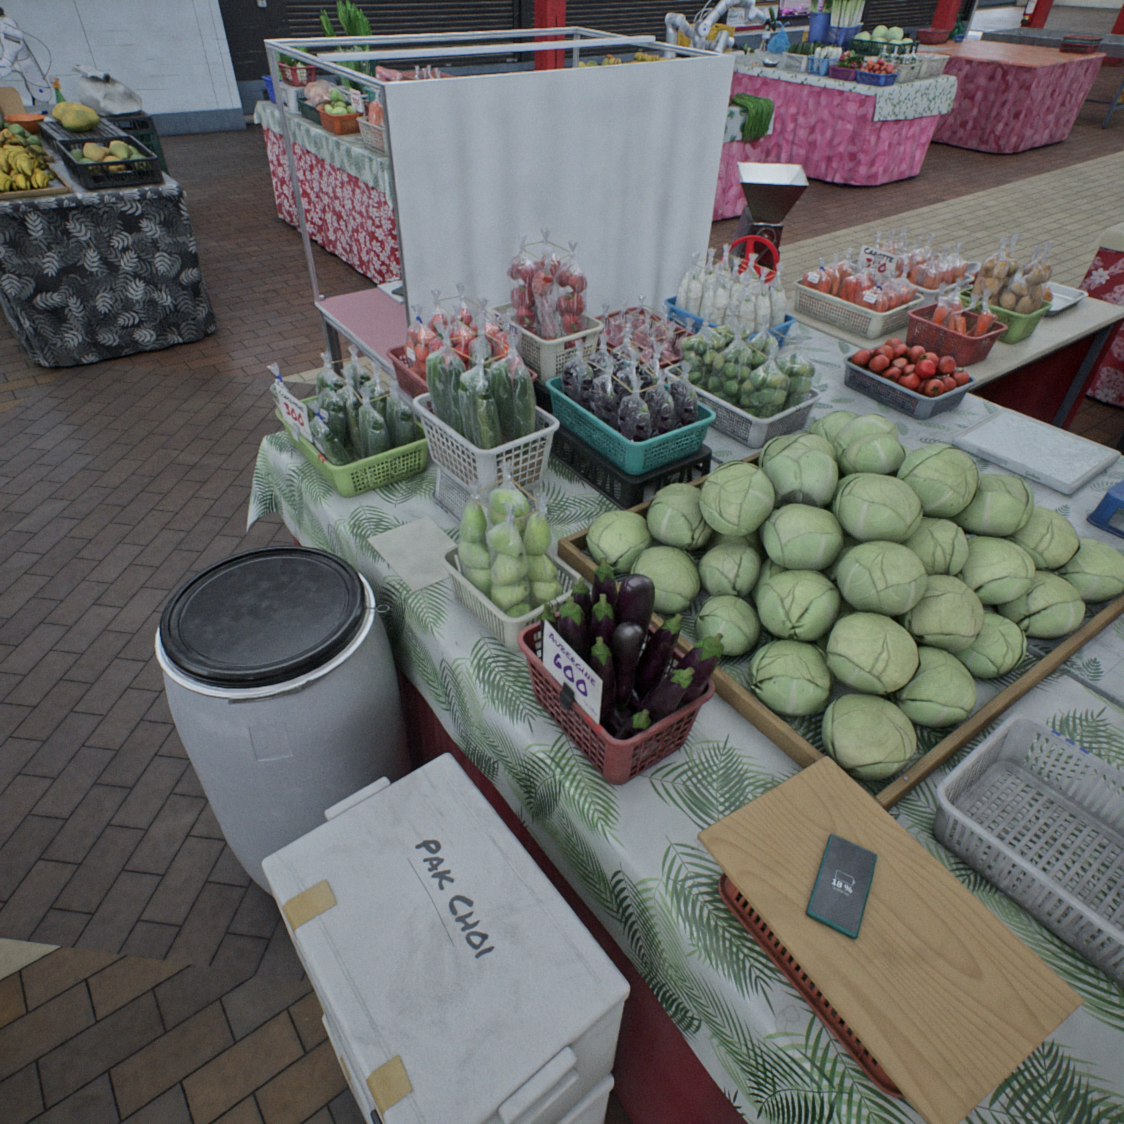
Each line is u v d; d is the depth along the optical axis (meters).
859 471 1.836
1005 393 3.877
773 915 1.162
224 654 1.586
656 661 1.446
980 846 1.299
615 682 1.397
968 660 1.653
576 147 2.658
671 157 2.915
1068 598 1.712
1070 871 1.345
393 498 2.148
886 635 1.472
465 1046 1.079
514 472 1.913
